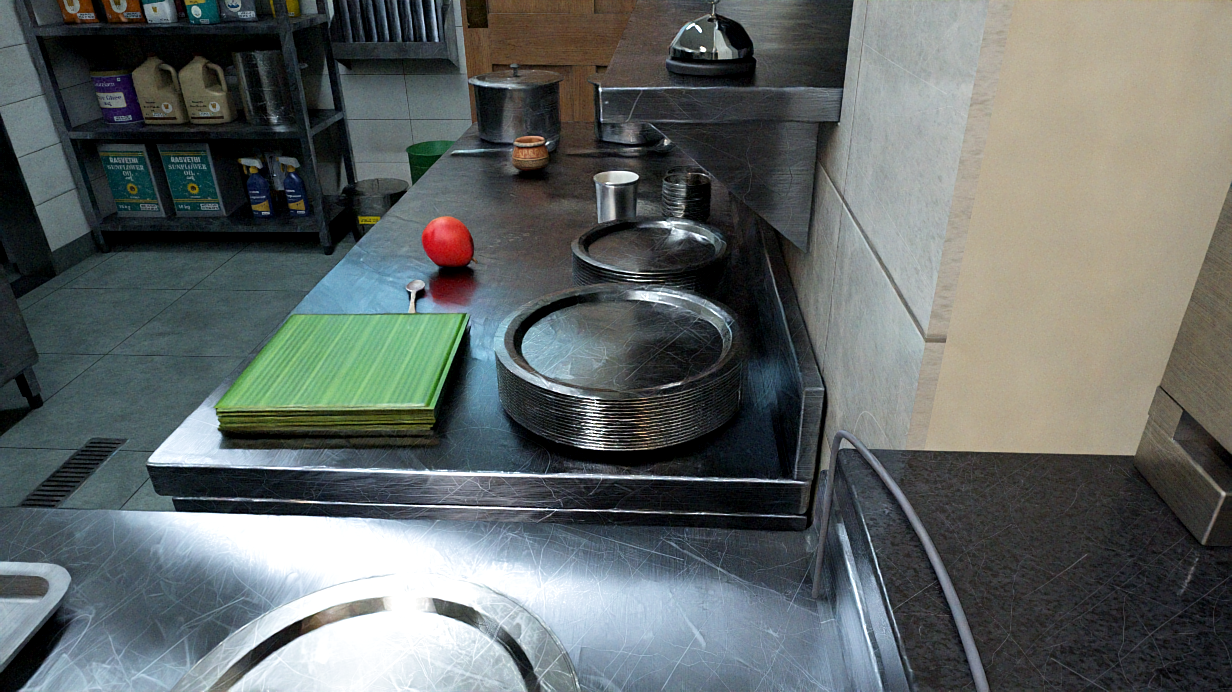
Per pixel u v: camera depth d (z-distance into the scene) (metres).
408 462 0.781
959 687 0.330
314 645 0.550
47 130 3.401
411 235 1.345
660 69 0.767
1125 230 0.411
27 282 3.408
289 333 0.966
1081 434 0.470
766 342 0.954
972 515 0.424
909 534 0.412
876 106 0.564
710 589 0.586
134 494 2.123
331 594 0.581
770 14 1.173
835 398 0.684
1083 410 0.462
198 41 3.658
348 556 0.623
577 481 0.760
